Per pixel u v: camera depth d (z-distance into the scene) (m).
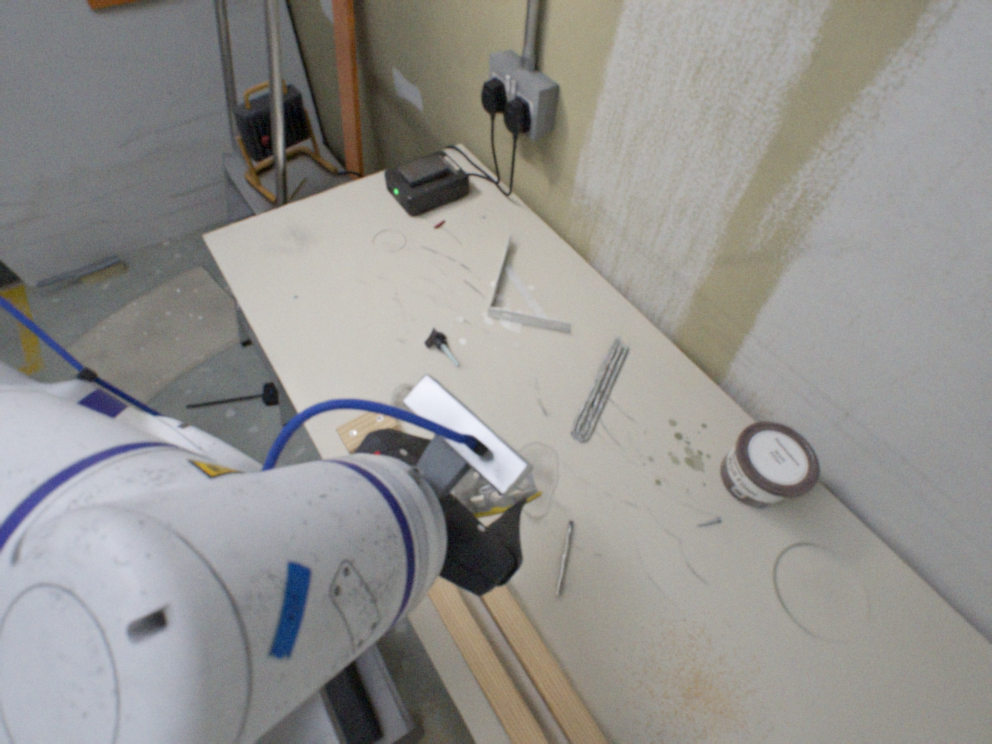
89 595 0.141
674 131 0.682
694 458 0.752
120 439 0.218
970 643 0.630
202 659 0.139
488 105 0.894
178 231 2.067
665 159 0.717
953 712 0.589
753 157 0.607
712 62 0.594
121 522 0.150
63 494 0.185
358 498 0.230
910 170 0.482
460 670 0.590
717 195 0.673
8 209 1.683
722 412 0.798
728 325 0.764
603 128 0.789
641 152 0.747
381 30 1.261
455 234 0.995
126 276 1.945
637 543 0.680
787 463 0.665
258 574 0.164
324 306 0.881
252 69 1.800
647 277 0.866
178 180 1.925
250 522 0.177
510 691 0.543
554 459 0.741
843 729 0.575
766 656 0.612
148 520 0.155
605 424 0.777
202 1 1.585
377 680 1.131
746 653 0.613
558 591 0.636
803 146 0.553
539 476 0.726
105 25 1.496
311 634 0.177
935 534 0.640
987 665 0.617
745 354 0.763
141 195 1.888
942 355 0.535
